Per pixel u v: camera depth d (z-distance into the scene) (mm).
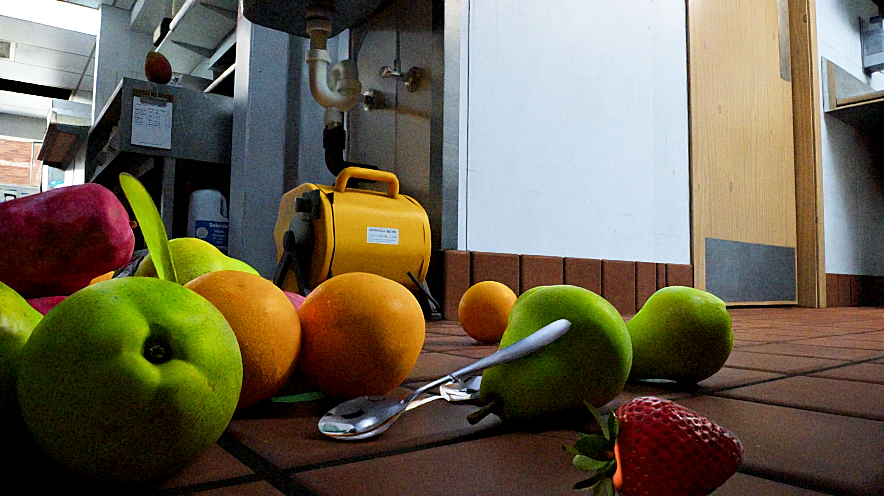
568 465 236
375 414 286
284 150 2379
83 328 185
